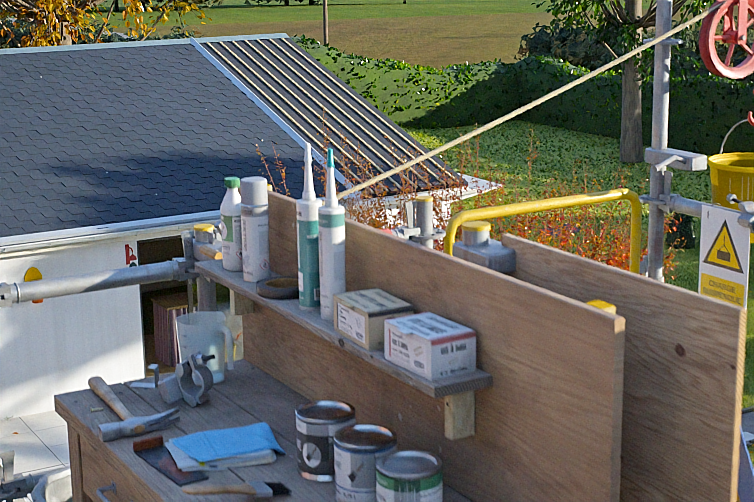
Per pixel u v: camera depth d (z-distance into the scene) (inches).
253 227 108.96
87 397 112.46
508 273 92.52
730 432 75.52
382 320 91.75
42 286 128.51
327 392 107.80
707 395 76.76
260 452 98.06
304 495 92.28
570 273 86.43
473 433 89.06
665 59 162.50
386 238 96.18
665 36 154.75
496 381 86.19
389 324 88.85
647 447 82.01
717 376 75.84
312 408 96.39
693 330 77.07
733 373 74.69
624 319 75.28
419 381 85.76
